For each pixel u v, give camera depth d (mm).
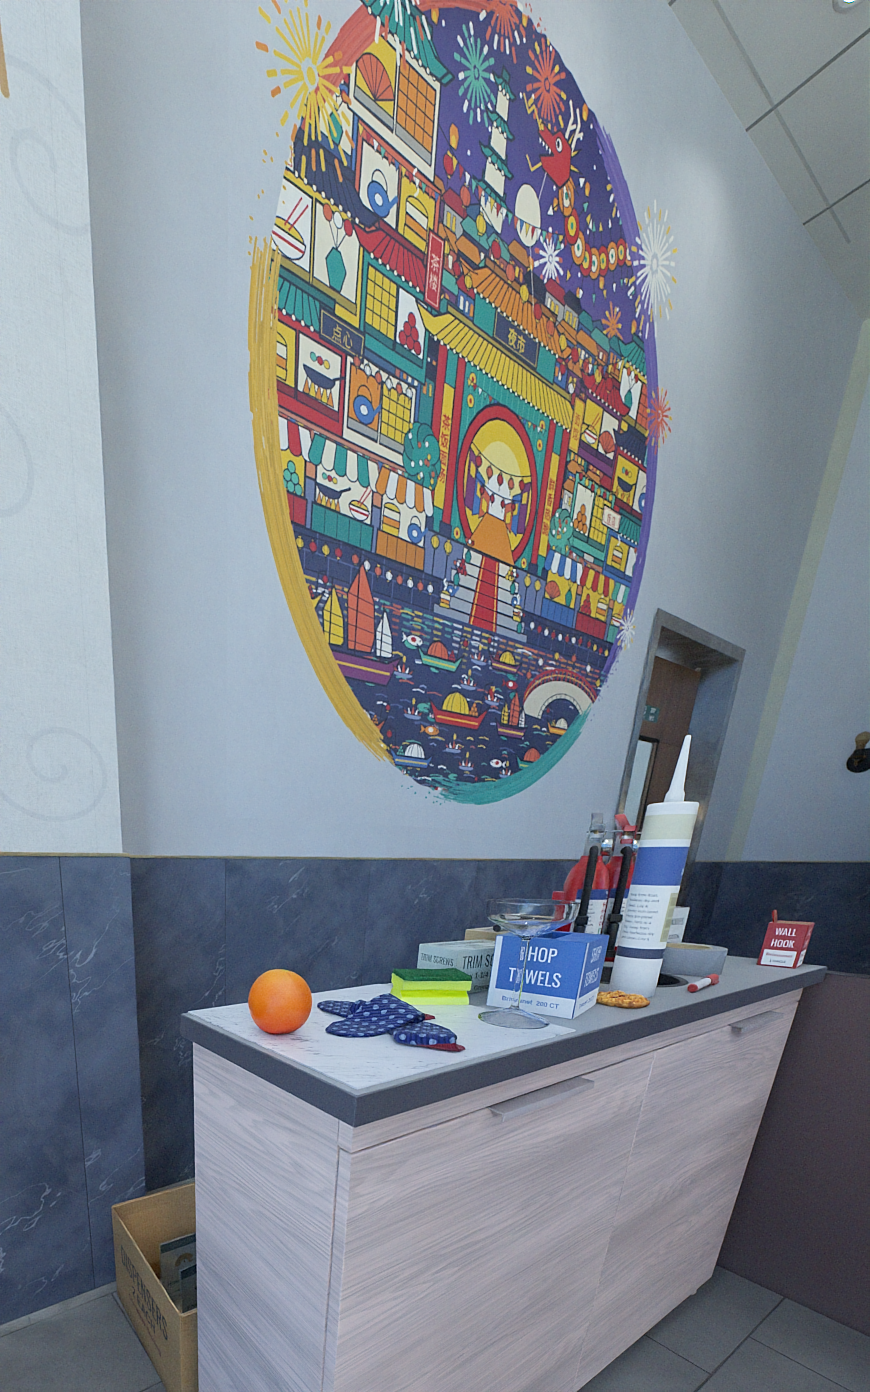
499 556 2016
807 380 2723
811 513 3066
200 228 1306
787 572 3096
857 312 2794
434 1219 687
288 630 1673
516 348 1829
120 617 1430
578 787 2613
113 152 1192
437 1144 649
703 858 3461
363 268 1517
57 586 1044
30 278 914
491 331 1766
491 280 1721
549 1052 683
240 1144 758
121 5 1140
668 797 845
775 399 2629
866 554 2950
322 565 1675
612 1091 854
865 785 3078
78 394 986
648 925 878
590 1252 975
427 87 1482
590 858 1116
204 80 1240
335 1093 546
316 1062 605
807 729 3227
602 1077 824
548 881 2662
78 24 868
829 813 3207
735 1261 1533
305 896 1945
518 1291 864
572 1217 897
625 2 1714
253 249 1372
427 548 1850
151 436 1362
